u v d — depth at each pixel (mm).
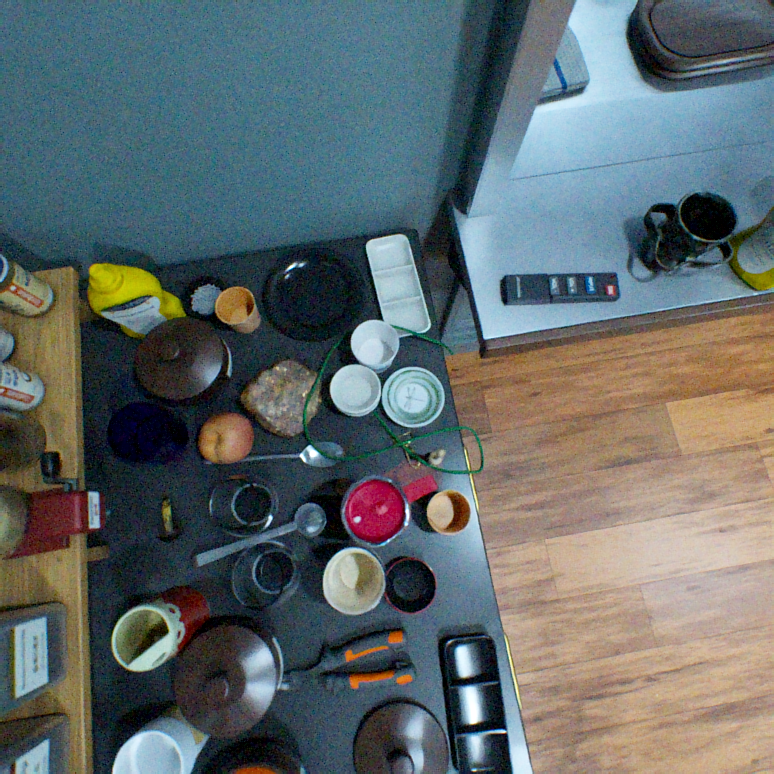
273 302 828
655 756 1447
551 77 910
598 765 1441
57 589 646
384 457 782
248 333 832
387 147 700
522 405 1700
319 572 741
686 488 1633
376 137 678
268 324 836
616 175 827
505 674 708
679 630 1529
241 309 839
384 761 663
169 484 772
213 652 626
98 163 638
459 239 801
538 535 1596
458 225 804
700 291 776
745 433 1677
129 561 744
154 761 640
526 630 1528
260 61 538
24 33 468
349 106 618
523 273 783
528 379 1722
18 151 598
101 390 808
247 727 612
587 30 963
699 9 940
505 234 800
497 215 808
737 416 1691
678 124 851
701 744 1454
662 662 1507
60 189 671
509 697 701
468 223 805
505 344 755
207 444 718
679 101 862
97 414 799
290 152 677
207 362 721
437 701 700
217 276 858
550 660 1508
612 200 815
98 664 710
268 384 754
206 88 559
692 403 1702
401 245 862
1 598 643
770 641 1521
